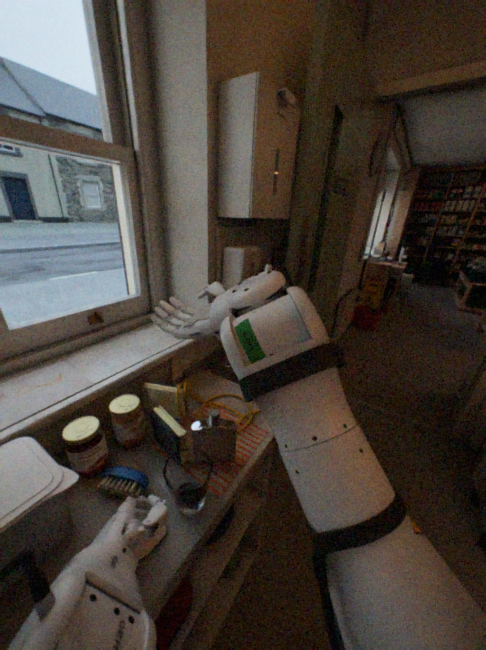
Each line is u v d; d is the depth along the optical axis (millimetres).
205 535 444
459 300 4718
